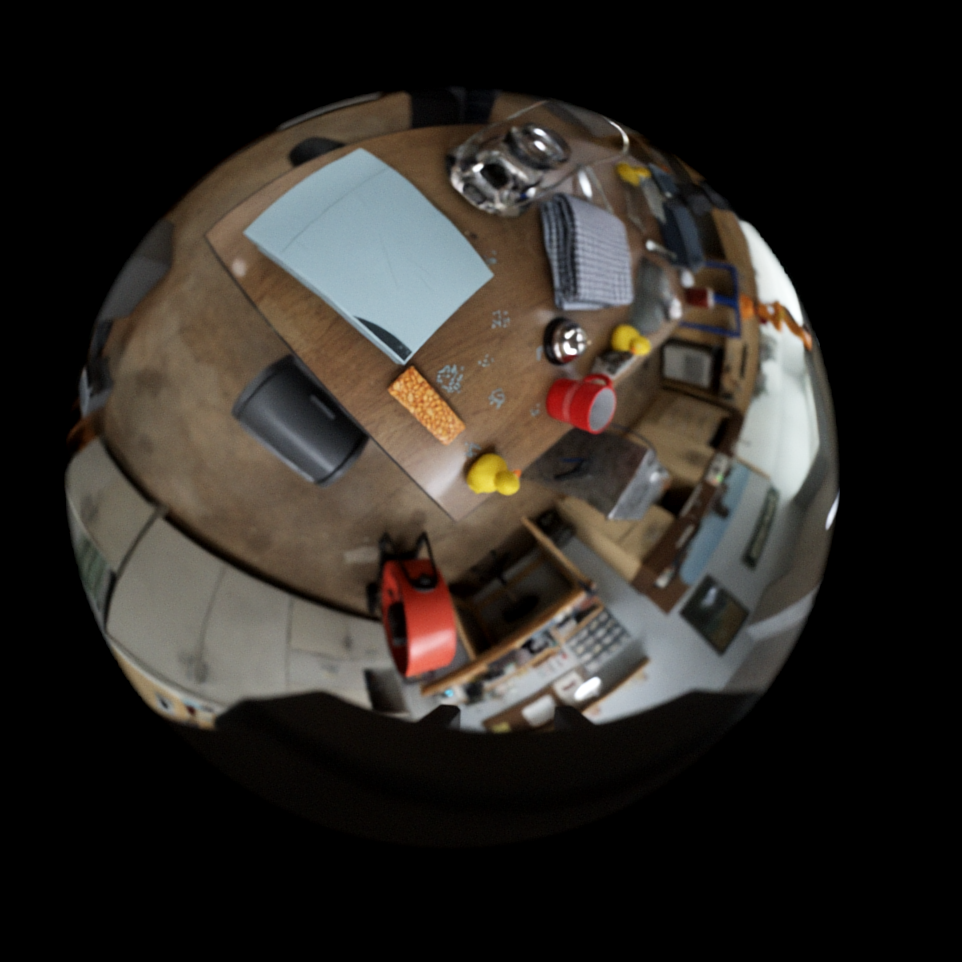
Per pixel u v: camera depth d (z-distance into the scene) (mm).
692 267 261
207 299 429
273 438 434
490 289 244
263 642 731
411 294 179
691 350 1299
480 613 2028
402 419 285
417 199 128
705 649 740
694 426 1419
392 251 151
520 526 1868
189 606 498
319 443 480
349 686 926
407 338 198
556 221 186
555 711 55
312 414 461
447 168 128
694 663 732
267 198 85
